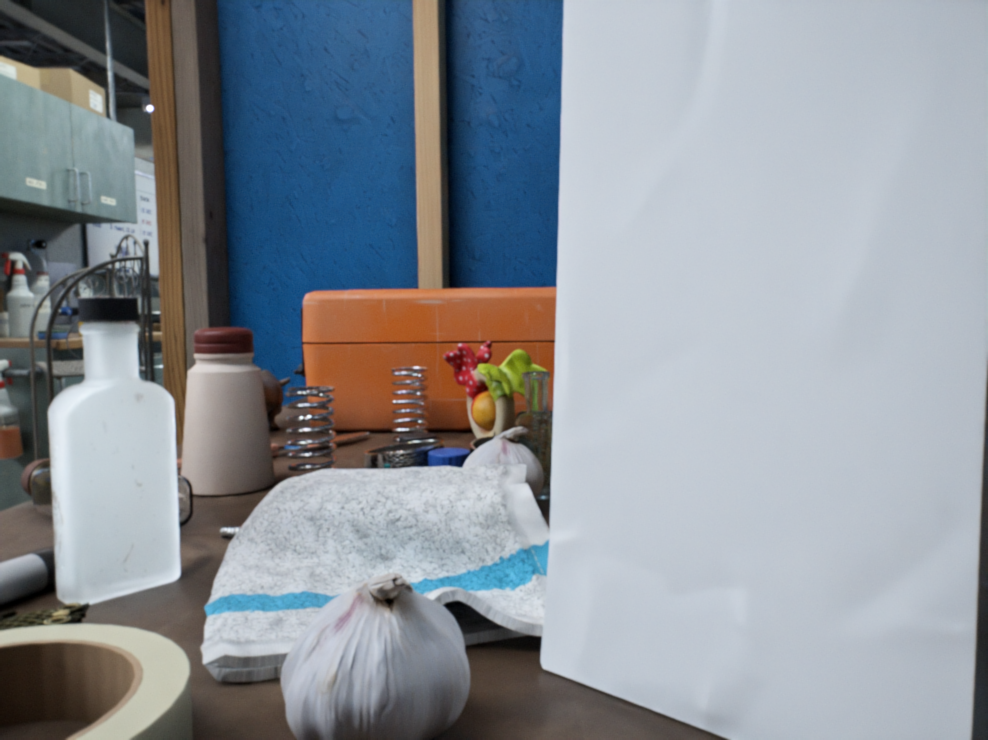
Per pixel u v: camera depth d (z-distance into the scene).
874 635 0.206
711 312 0.238
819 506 0.217
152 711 0.202
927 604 0.199
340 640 0.213
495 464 0.433
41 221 3.534
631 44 0.255
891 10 0.209
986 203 0.194
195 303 1.271
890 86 0.209
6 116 2.871
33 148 3.016
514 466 0.427
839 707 0.211
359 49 1.314
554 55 1.296
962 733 0.193
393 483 0.354
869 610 0.208
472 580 0.327
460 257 1.329
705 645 0.237
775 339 0.226
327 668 0.209
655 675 0.247
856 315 0.211
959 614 0.194
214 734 0.237
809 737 0.216
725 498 0.234
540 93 1.302
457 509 0.330
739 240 0.233
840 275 0.215
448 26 1.303
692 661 0.239
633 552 0.254
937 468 0.199
